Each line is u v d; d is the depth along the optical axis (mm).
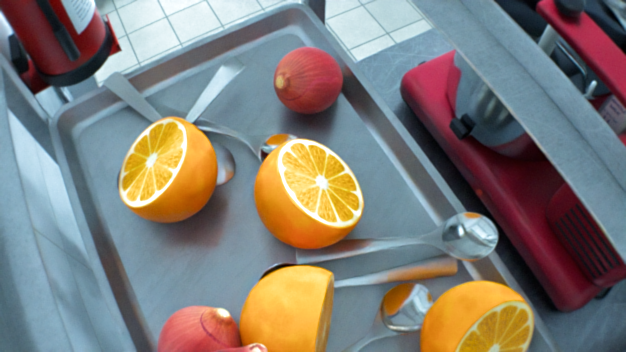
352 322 433
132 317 423
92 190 492
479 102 663
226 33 558
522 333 371
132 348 393
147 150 446
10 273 232
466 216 444
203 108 514
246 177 502
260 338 343
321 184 425
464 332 339
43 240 524
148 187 419
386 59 921
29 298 226
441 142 781
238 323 432
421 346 375
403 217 481
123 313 413
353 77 533
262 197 409
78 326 498
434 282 450
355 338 426
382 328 418
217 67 568
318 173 431
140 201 416
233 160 505
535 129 275
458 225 445
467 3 316
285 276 367
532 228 674
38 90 765
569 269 641
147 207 411
